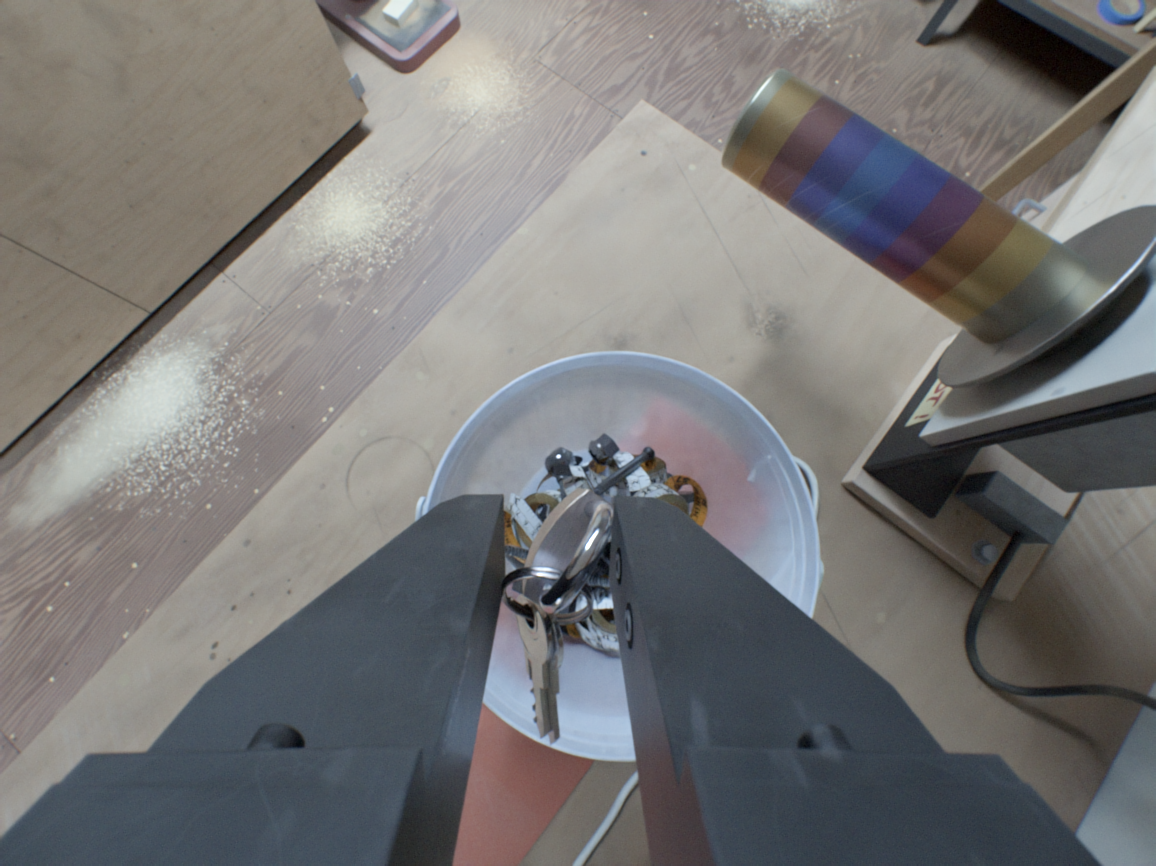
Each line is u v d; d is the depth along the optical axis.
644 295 0.470
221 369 1.381
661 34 1.624
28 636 1.234
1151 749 0.381
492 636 0.103
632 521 0.108
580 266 0.476
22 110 0.899
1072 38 1.379
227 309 1.420
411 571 0.088
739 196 0.492
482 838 0.374
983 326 0.283
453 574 0.088
